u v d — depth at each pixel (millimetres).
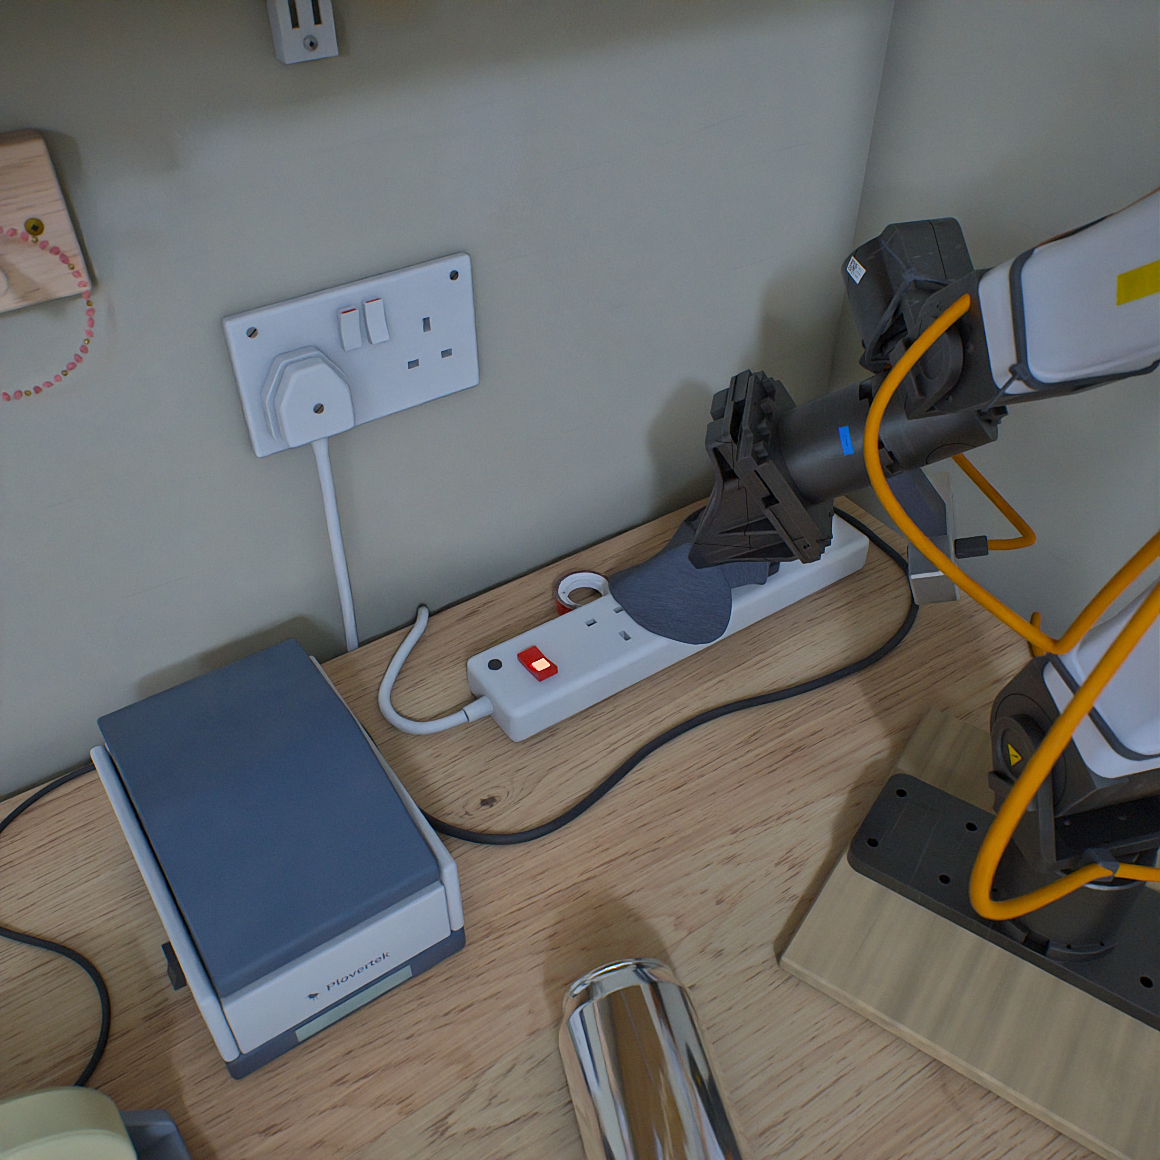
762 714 683
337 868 497
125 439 575
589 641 689
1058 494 746
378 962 521
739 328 799
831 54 704
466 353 659
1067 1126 487
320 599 714
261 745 529
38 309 515
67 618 615
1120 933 546
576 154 636
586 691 671
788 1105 503
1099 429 700
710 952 560
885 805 605
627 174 665
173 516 617
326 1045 524
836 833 616
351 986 519
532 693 656
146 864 513
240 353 575
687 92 657
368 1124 497
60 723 652
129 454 581
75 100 476
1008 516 641
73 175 492
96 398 554
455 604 790
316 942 483
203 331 567
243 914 479
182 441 595
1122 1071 504
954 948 551
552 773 648
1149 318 395
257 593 682
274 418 598
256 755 524
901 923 561
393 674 699
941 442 573
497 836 607
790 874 595
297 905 485
